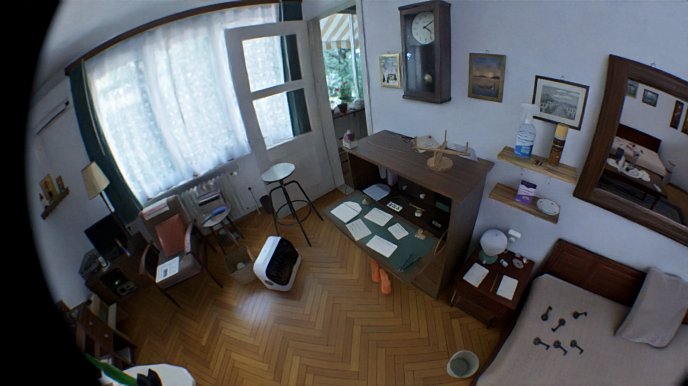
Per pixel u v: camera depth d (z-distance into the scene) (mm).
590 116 656
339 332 1171
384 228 1176
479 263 1153
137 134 992
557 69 695
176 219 1251
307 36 1891
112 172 765
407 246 1049
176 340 711
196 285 1295
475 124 1111
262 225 2179
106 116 665
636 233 563
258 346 963
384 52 1357
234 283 1433
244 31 1399
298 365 899
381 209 1327
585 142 709
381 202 1391
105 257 640
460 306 1191
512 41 787
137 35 714
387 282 1387
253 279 1505
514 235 1126
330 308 1349
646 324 297
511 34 774
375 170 1634
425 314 1291
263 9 1592
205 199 1506
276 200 2176
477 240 1412
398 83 1370
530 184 920
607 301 640
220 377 622
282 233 2080
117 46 575
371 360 986
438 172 1038
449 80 1094
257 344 975
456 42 986
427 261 954
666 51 271
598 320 573
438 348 1039
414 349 1050
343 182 2925
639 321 343
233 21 1527
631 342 332
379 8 1217
